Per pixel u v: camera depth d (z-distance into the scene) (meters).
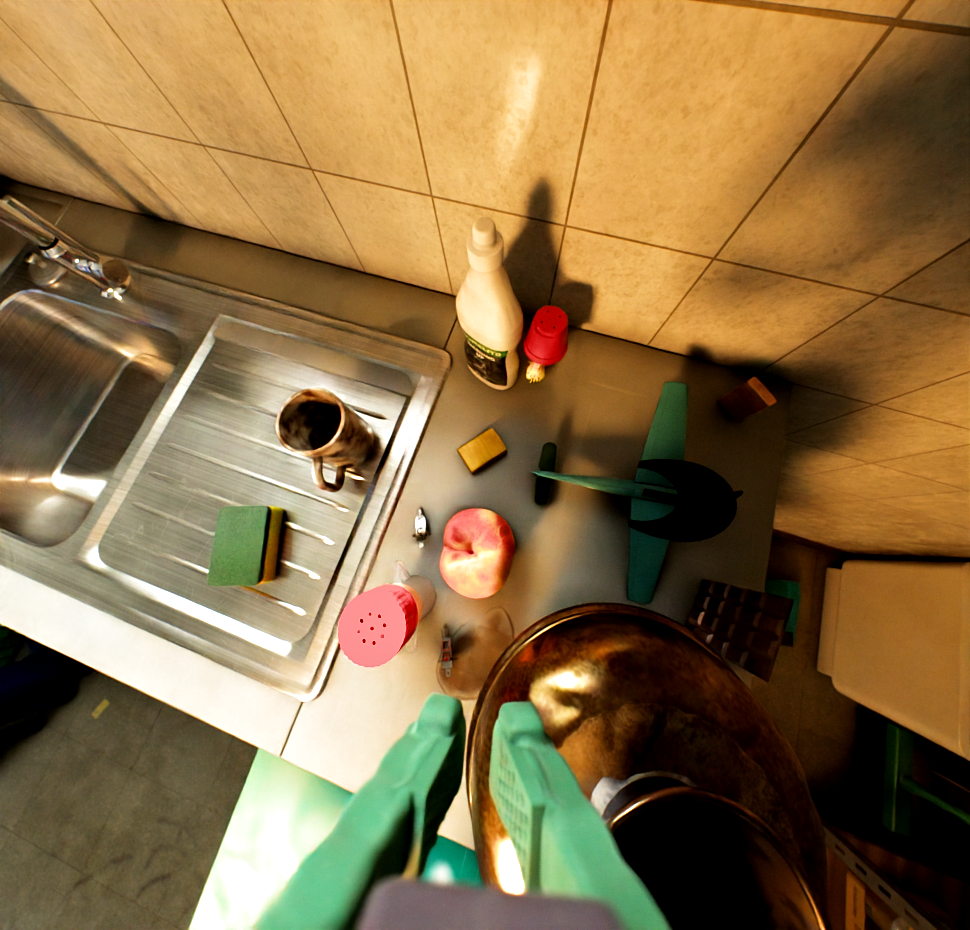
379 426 0.456
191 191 0.470
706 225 0.289
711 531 0.305
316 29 0.249
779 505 0.883
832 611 1.091
